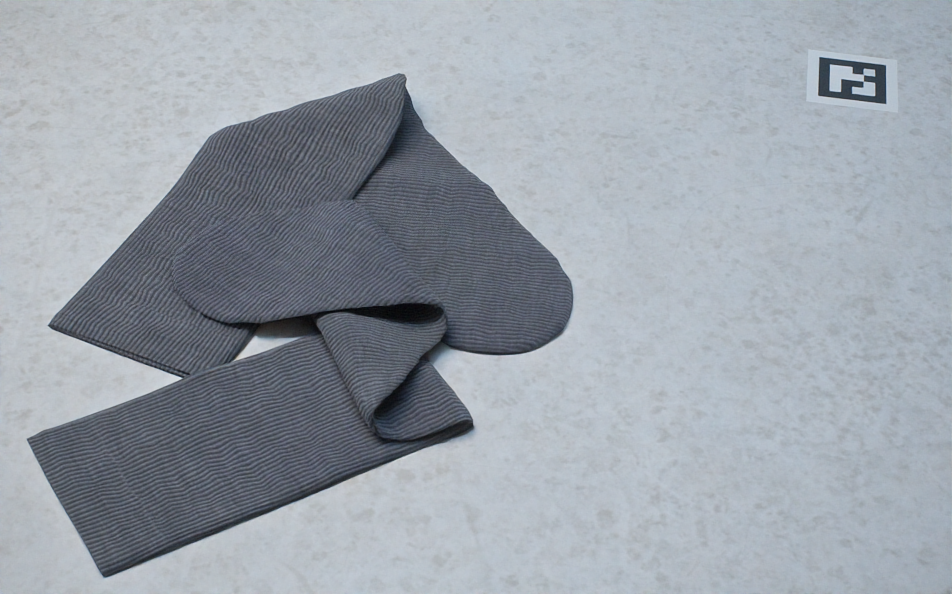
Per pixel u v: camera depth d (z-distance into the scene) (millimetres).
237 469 762
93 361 806
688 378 817
